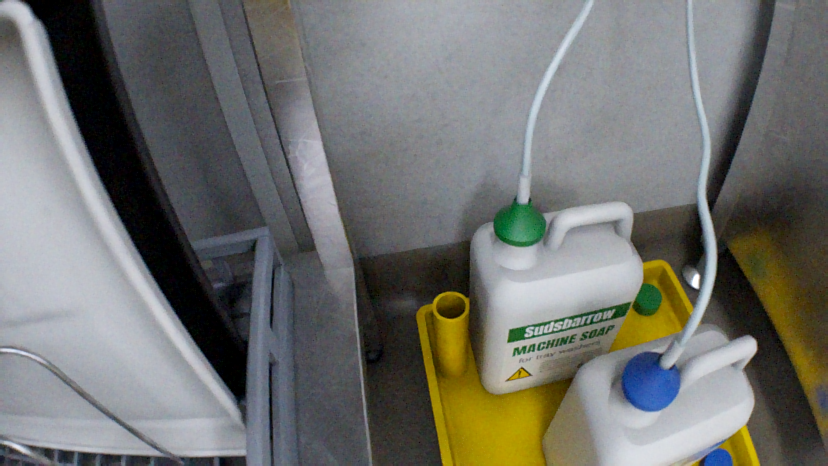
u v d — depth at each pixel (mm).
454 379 630
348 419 398
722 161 644
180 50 409
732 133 599
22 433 346
